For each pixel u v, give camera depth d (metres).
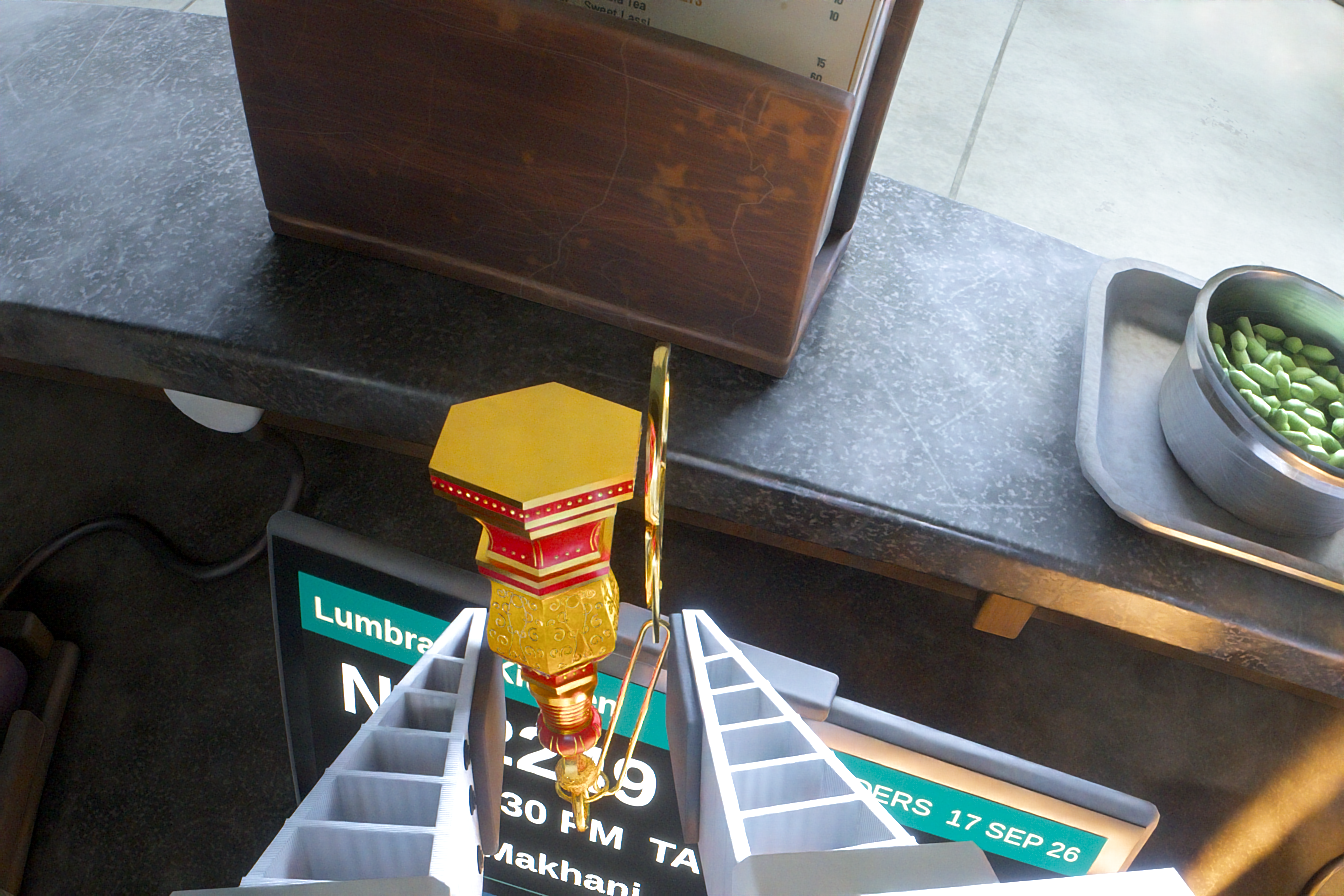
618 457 0.101
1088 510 0.289
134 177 0.180
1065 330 0.313
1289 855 0.531
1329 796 0.558
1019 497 0.280
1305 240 2.441
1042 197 2.034
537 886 0.277
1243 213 2.361
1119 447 0.303
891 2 0.202
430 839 0.086
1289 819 0.540
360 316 0.205
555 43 0.163
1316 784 0.557
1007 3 2.301
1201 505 0.310
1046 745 0.487
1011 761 0.263
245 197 0.196
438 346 0.213
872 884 0.095
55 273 0.163
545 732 0.130
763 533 0.447
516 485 0.093
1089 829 0.275
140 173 0.181
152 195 0.182
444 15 0.152
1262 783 0.540
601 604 0.115
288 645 0.212
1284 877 0.525
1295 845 0.535
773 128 0.186
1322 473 0.277
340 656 0.216
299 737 0.232
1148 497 0.301
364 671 0.220
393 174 0.187
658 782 0.253
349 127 0.173
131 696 0.297
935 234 0.303
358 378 0.201
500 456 0.095
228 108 0.199
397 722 0.102
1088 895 0.090
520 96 0.173
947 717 0.468
